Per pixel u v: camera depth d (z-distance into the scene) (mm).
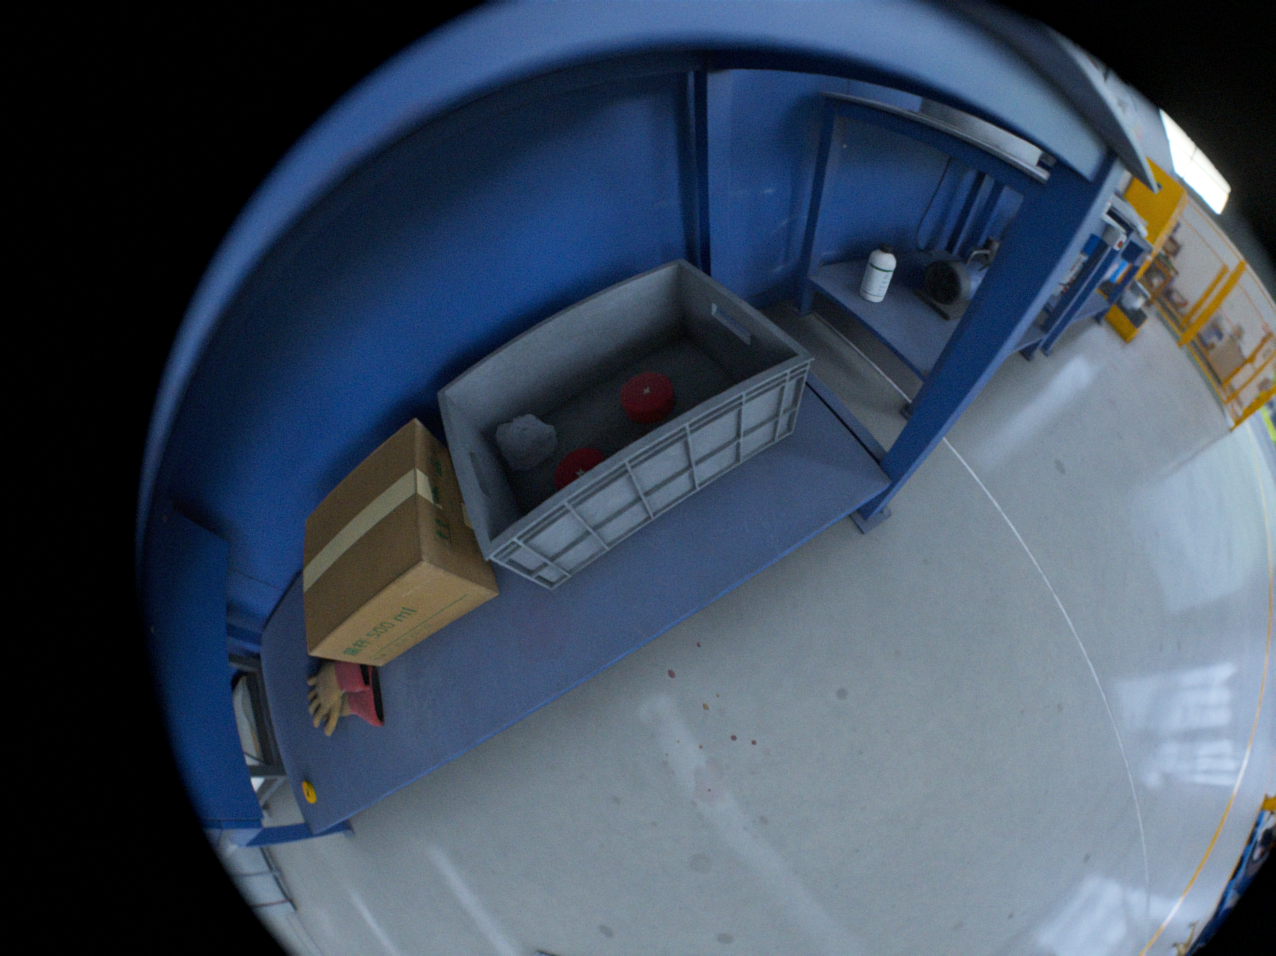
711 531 604
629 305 574
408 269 351
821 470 645
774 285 966
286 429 334
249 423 227
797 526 611
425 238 327
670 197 557
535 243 494
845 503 627
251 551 365
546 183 389
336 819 351
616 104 293
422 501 408
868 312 841
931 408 464
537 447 638
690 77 282
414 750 457
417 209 265
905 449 565
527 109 219
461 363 613
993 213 847
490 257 458
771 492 629
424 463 440
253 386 195
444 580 430
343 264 229
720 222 603
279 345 210
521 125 245
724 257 700
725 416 476
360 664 470
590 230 540
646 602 566
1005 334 295
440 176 240
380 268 302
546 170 363
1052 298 985
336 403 421
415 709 483
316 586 345
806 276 883
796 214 741
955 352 371
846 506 625
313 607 334
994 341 313
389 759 442
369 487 401
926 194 788
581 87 203
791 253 872
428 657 516
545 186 394
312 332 267
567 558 528
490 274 490
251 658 438
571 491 402
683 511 614
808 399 694
